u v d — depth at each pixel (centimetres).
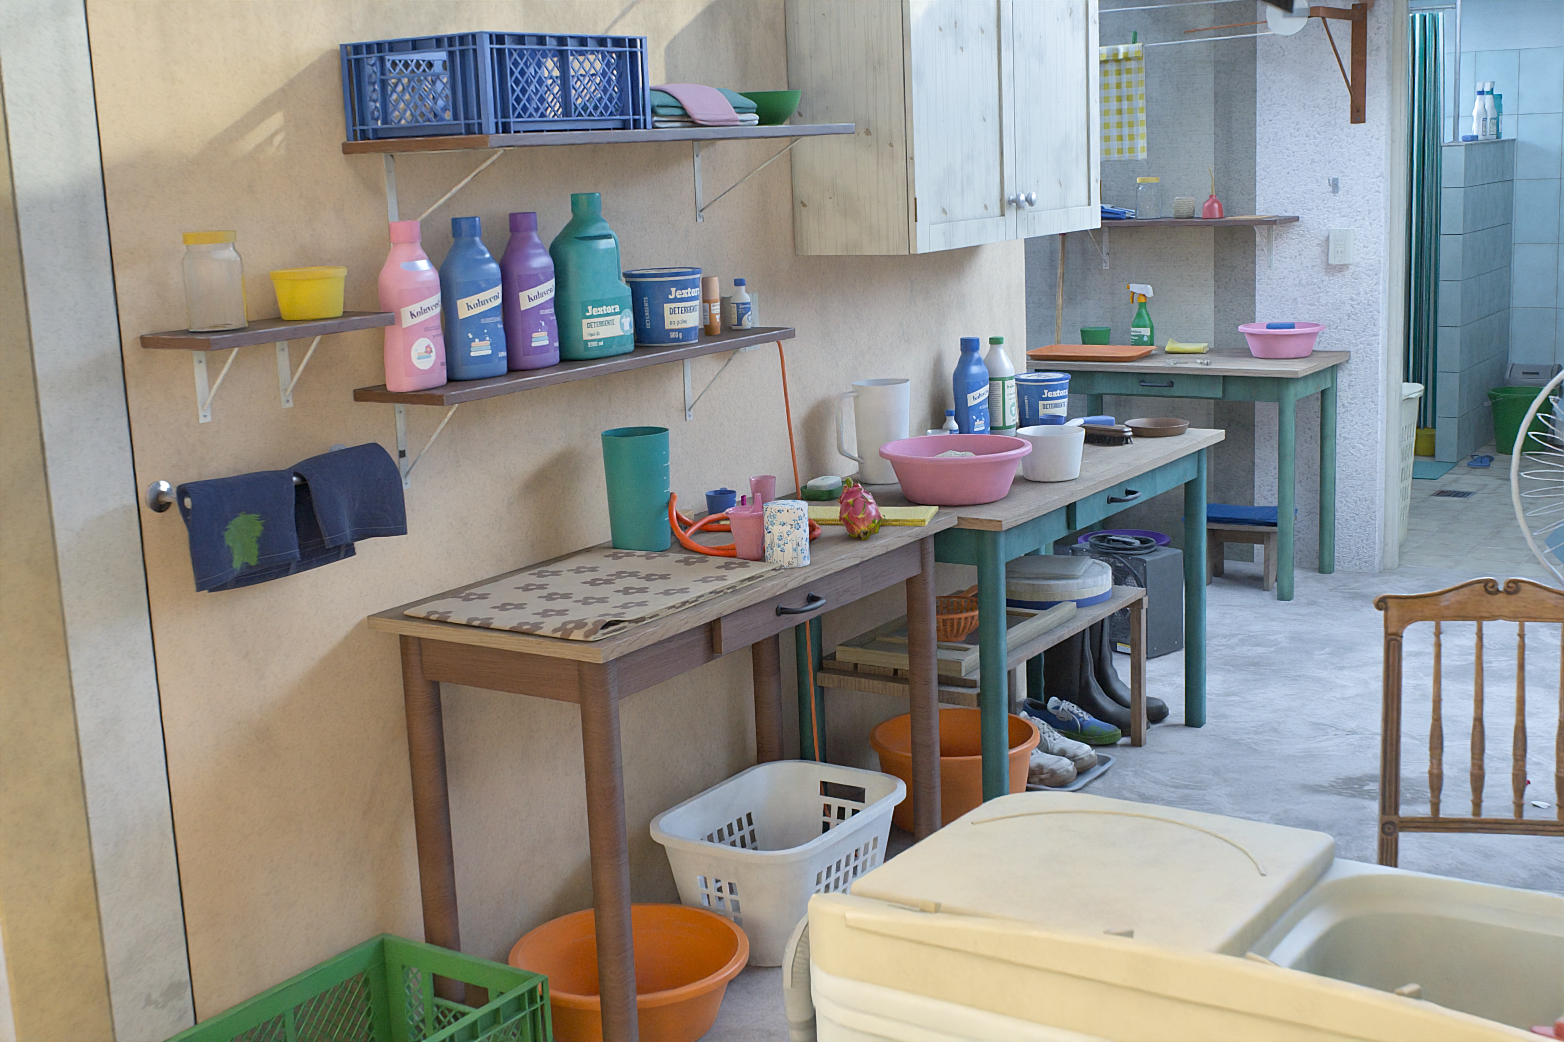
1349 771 451.0
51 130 257.3
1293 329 616.4
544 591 320.1
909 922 169.2
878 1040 173.6
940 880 187.6
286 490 283.1
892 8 387.3
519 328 320.8
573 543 356.4
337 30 298.5
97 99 263.0
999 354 475.3
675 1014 320.3
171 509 278.8
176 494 271.9
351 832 314.0
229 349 285.5
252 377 289.6
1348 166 625.7
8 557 256.7
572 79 301.7
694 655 313.3
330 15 297.1
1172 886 184.3
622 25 357.1
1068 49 449.2
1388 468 644.1
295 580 299.8
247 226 286.6
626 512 348.4
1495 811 420.9
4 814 259.0
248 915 296.7
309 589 302.4
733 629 318.7
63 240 260.2
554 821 357.7
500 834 345.1
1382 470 642.6
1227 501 670.6
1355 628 577.1
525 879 351.9
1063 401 487.7
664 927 351.7
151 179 271.5
